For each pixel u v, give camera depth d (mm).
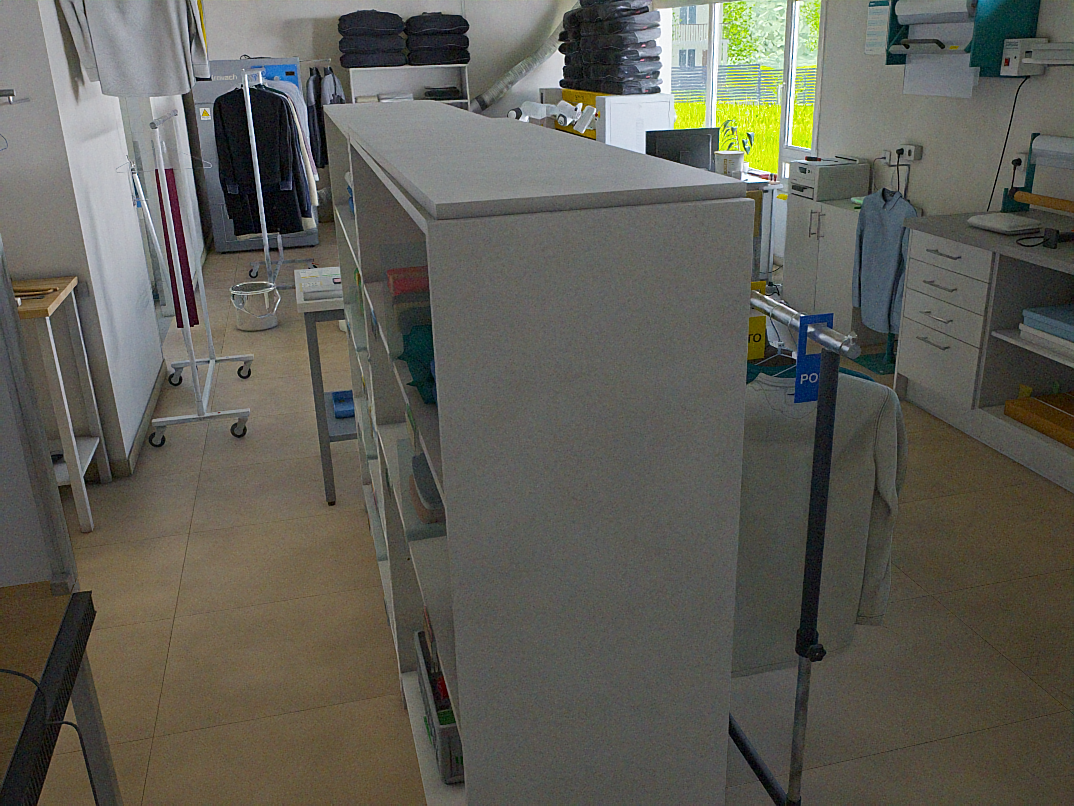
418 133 1856
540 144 1583
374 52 9132
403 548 2481
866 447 1846
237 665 2863
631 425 1155
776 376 1828
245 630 3035
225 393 5152
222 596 3229
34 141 3659
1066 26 4268
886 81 5593
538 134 1757
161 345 5495
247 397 5081
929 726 2518
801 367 1691
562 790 1320
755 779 2359
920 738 2477
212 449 4430
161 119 4206
